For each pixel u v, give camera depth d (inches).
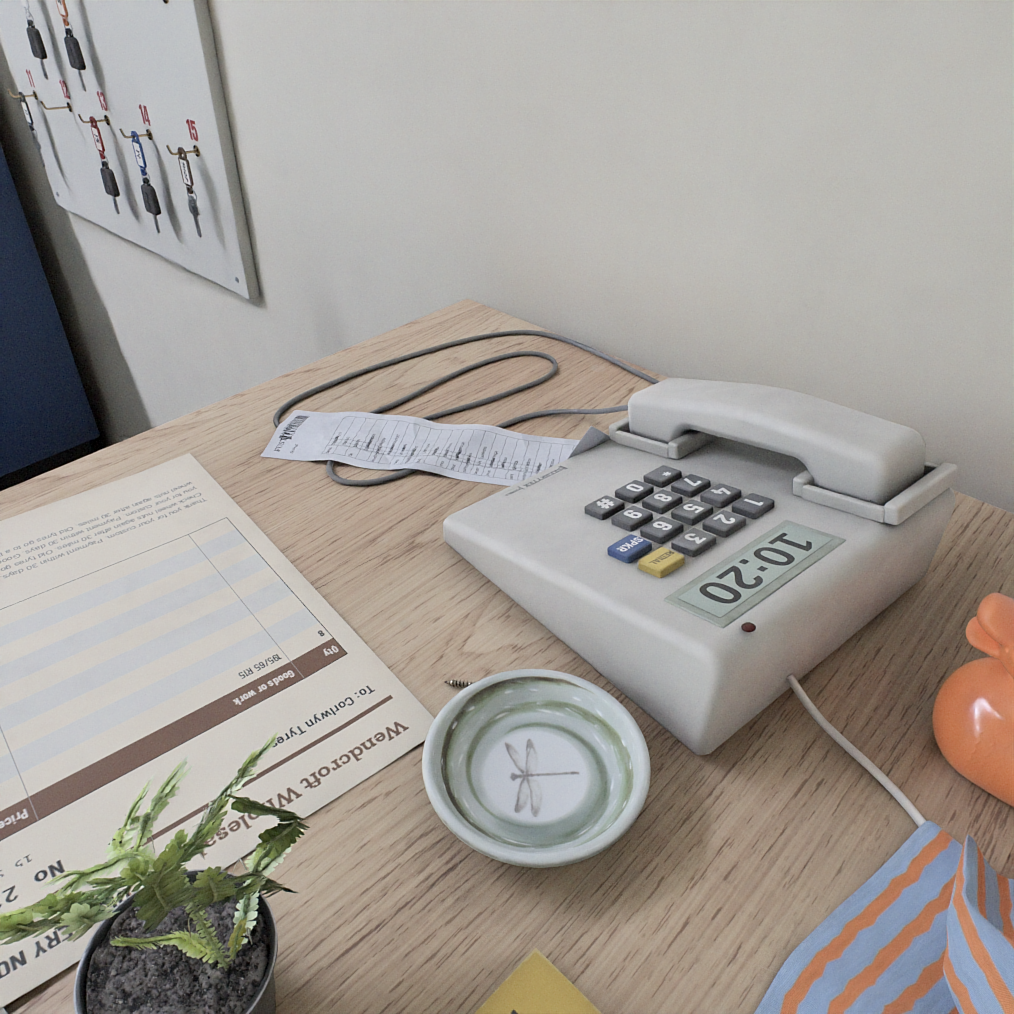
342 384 25.49
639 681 14.95
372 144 32.24
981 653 16.81
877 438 16.44
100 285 58.10
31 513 20.10
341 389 25.24
